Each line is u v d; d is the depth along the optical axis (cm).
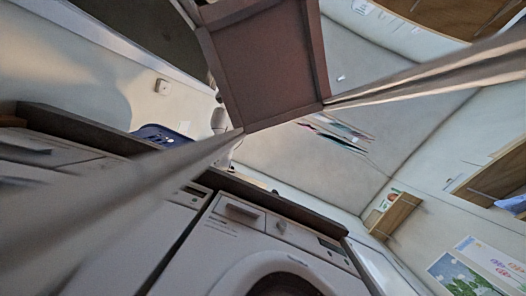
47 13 48.6
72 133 53.0
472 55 15.4
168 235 34.6
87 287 25.5
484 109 197.2
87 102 62.8
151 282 32.8
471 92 211.9
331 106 41.7
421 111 216.8
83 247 7.0
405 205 199.7
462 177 164.3
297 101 50.5
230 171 77.8
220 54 47.2
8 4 45.8
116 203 8.7
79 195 7.2
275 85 49.3
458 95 212.5
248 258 32.1
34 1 46.9
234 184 57.6
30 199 6.3
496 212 158.2
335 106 39.4
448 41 169.1
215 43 46.6
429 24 135.2
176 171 13.3
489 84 206.4
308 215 60.9
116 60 64.7
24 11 47.3
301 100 50.5
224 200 50.6
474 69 15.5
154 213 38.0
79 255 6.9
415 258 184.8
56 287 25.5
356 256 55.2
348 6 168.5
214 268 31.3
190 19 39.5
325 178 243.9
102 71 62.5
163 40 227.8
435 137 218.2
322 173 241.7
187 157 14.6
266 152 233.2
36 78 52.0
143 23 224.1
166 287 26.5
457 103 214.8
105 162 44.6
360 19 175.6
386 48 196.9
